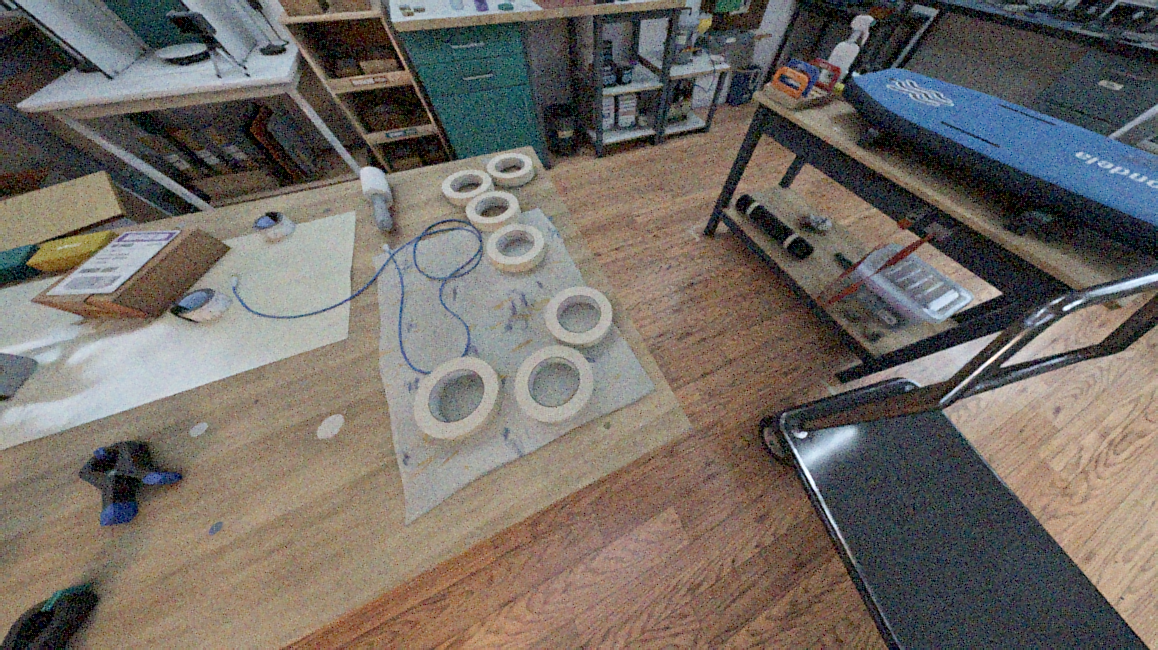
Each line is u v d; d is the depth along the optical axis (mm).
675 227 1881
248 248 551
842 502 813
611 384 417
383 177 633
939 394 525
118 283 430
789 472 1105
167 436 367
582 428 384
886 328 1202
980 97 929
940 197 796
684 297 1563
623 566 943
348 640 839
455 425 359
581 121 2429
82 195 1058
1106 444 1188
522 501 337
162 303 464
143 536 312
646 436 380
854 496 821
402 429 377
